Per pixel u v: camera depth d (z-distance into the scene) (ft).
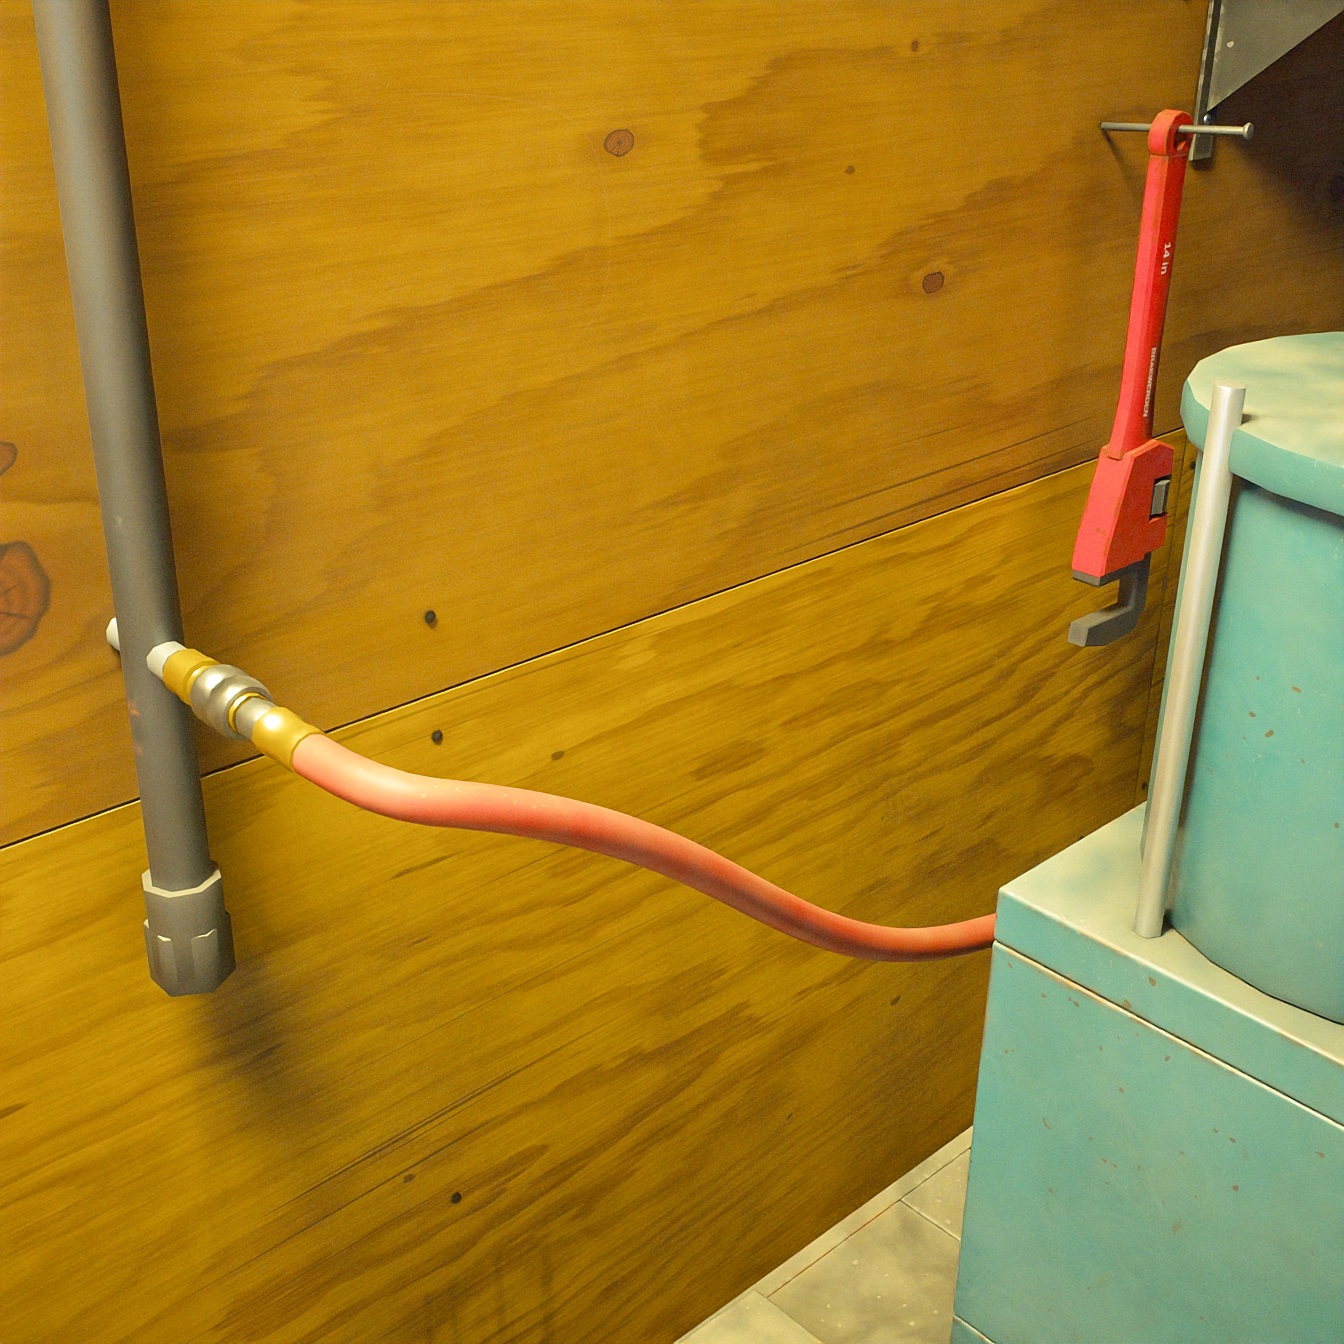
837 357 3.185
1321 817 2.231
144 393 2.107
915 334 3.325
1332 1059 2.262
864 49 2.976
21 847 2.324
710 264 2.881
